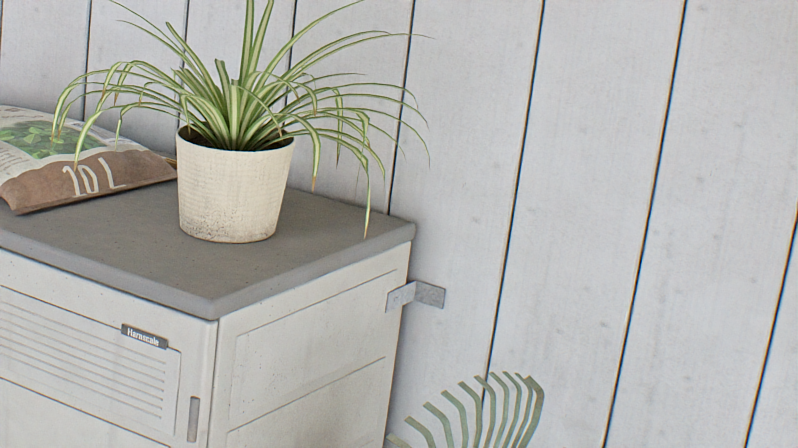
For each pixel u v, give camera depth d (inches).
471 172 88.64
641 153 82.48
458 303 90.45
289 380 84.31
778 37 77.23
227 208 84.60
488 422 90.48
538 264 87.04
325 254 84.70
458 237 89.78
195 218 85.49
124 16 101.56
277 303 81.87
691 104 80.45
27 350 85.56
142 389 81.06
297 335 83.83
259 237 85.82
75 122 97.31
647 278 83.33
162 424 80.65
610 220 84.10
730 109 79.26
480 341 89.97
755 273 79.73
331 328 86.20
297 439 86.38
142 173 93.95
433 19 88.54
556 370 87.37
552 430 88.08
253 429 82.85
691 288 81.93
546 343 87.49
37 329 84.83
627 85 82.37
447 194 89.77
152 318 80.00
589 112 83.88
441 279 90.87
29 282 84.75
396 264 89.95
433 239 90.77
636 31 81.61
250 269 82.02
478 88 87.56
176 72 89.55
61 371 84.30
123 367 81.47
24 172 89.52
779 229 78.64
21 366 86.06
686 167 81.12
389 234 88.46
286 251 84.81
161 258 82.78
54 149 92.20
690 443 83.20
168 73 100.20
